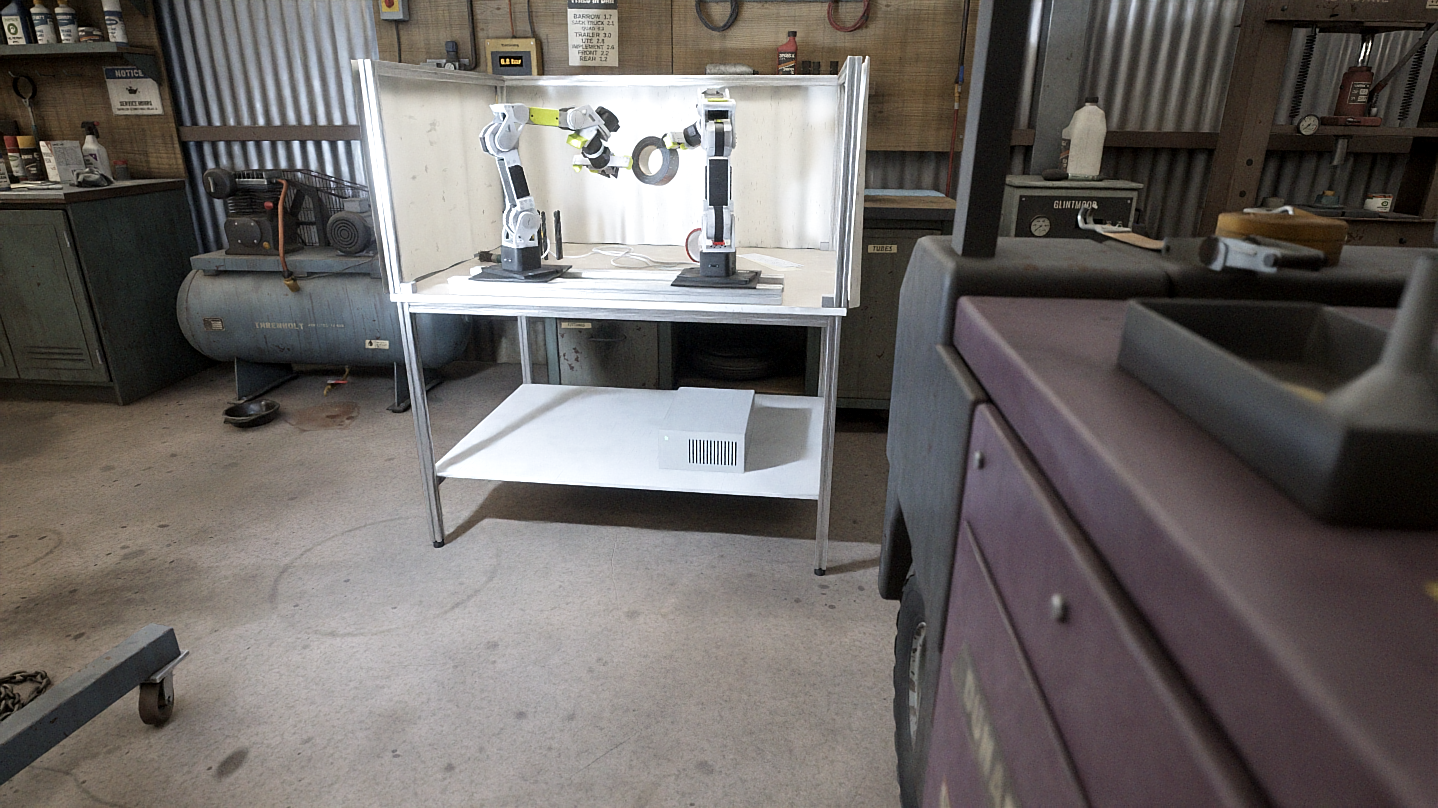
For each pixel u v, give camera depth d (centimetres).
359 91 179.0
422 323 305.0
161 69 337.6
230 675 169.0
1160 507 43.7
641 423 250.4
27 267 304.7
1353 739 27.5
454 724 156.3
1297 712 30.4
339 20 336.2
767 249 260.2
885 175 338.3
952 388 89.6
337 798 138.7
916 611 132.2
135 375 331.3
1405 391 45.3
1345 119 263.4
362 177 359.8
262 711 158.9
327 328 307.7
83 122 338.3
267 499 247.2
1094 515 51.4
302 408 324.2
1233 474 47.7
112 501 244.8
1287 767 30.8
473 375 366.4
